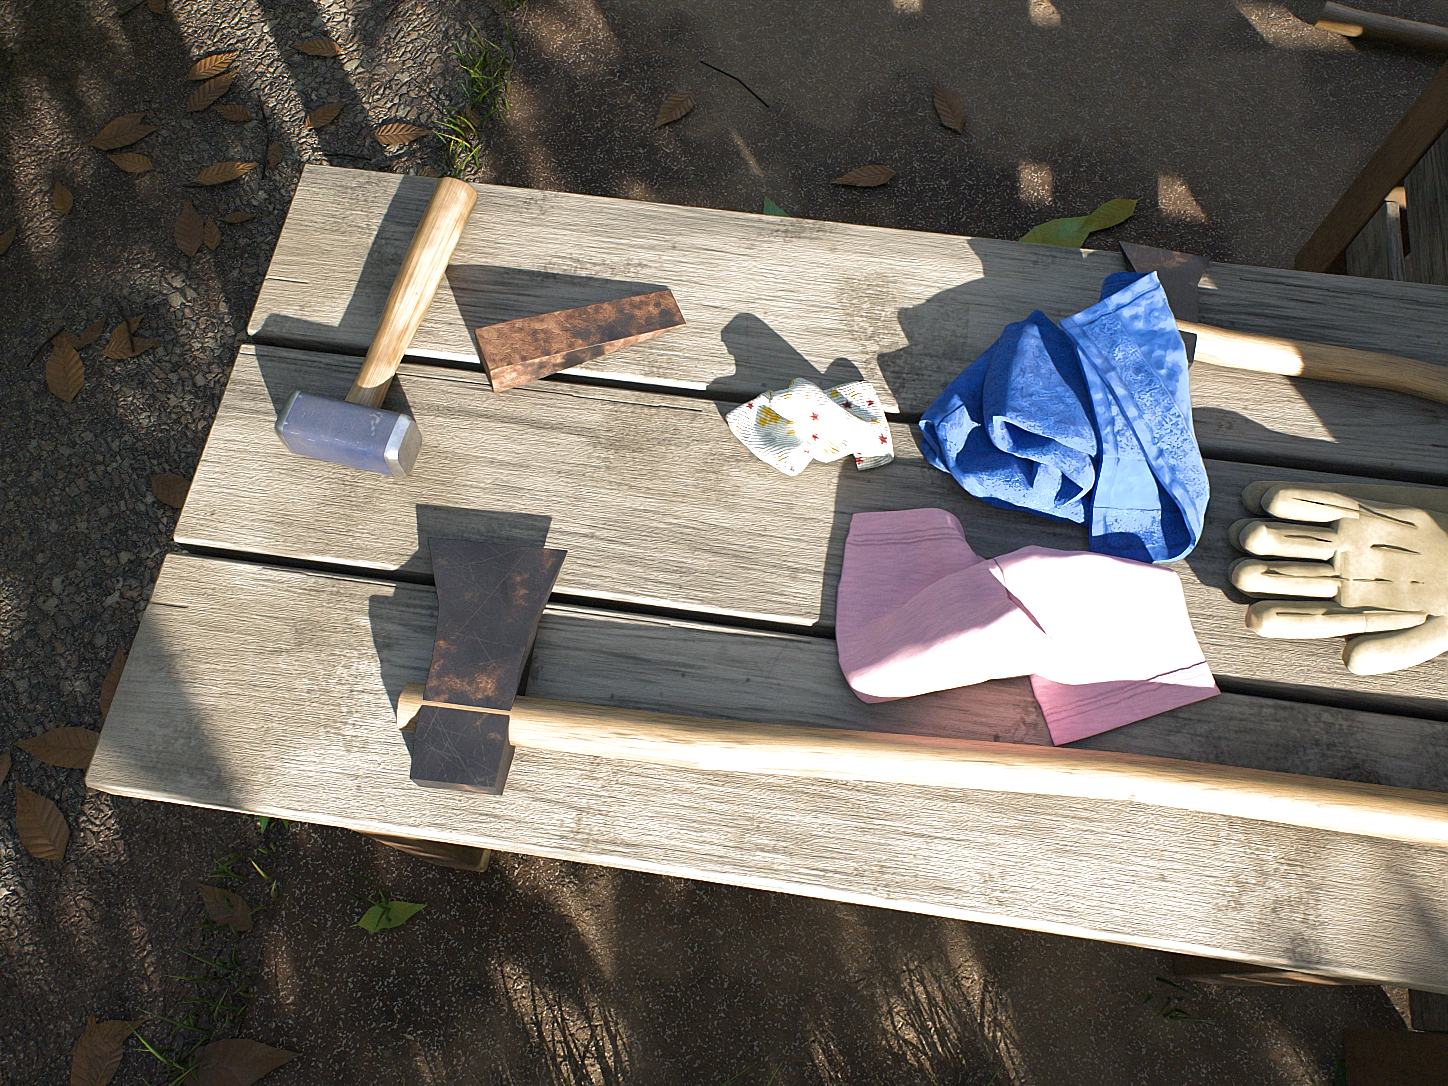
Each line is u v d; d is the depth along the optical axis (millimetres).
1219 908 705
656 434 838
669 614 806
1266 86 1863
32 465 1620
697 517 812
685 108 1853
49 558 1564
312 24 1938
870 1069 1308
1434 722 750
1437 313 869
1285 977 1101
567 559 800
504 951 1363
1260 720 750
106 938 1372
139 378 1673
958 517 809
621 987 1345
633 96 1874
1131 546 794
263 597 792
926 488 818
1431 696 755
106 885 1396
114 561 1561
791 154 1823
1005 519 808
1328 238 1615
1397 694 755
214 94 1874
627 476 825
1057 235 1748
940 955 1355
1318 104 1846
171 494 1594
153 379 1672
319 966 1359
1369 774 735
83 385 1670
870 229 907
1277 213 1765
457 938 1369
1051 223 1756
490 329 837
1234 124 1833
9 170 1824
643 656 772
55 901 1389
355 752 749
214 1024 1333
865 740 716
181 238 1762
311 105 1870
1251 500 796
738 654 772
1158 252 886
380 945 1367
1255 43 1898
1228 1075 1302
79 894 1392
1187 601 782
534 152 1831
